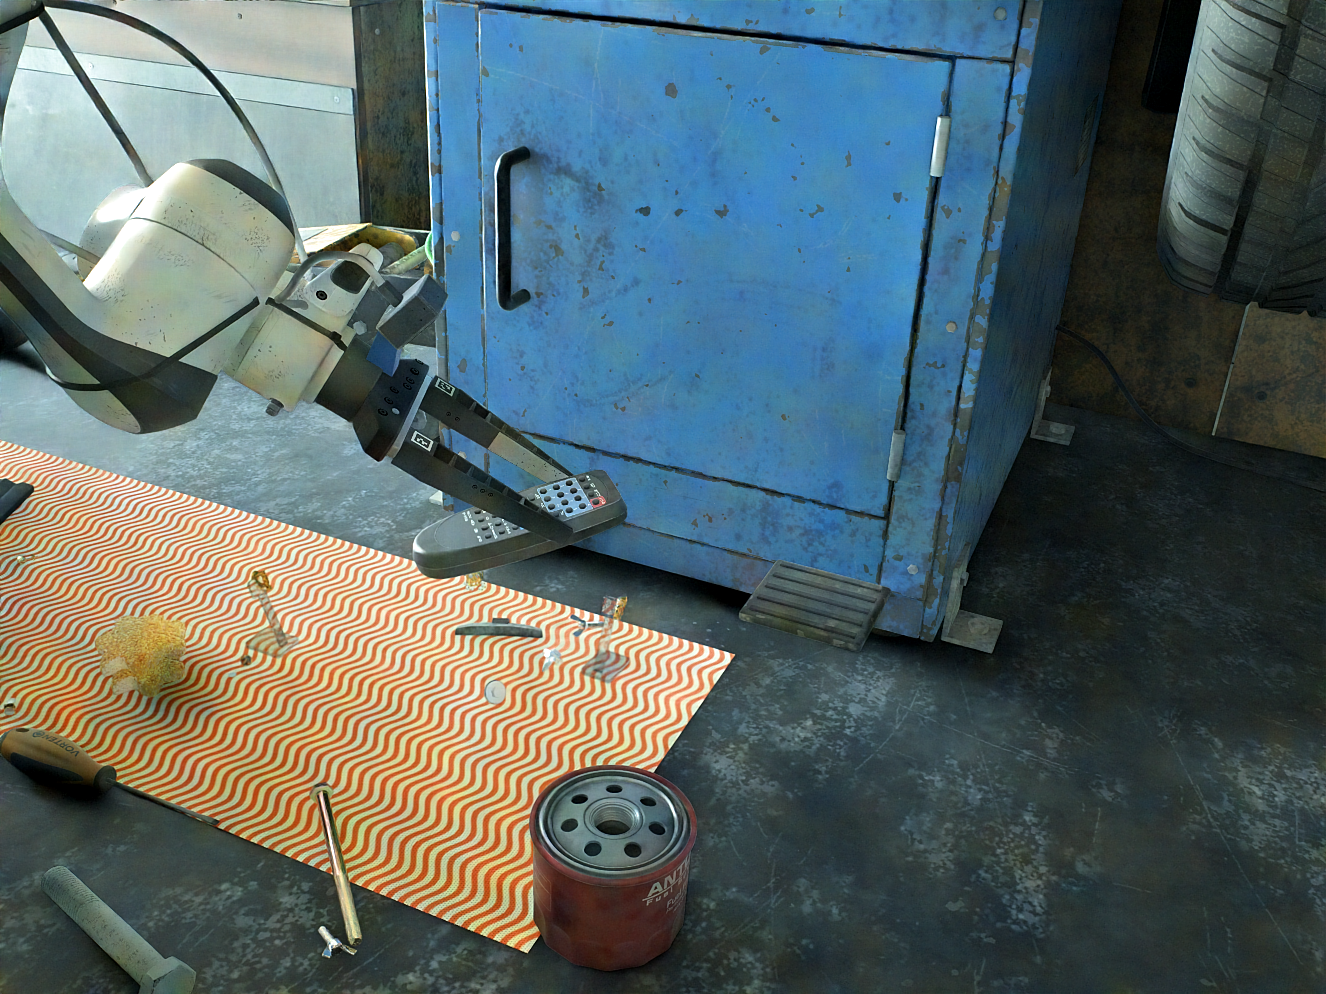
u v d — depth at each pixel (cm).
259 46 158.2
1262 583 120.7
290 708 97.2
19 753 87.6
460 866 83.4
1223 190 77.0
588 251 102.6
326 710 97.2
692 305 100.7
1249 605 117.1
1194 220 80.9
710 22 91.1
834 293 95.3
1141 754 97.0
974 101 85.8
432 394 96.5
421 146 170.4
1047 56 89.1
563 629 108.5
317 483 130.3
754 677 103.8
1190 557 124.6
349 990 74.3
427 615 109.4
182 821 86.0
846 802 90.8
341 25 152.1
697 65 92.4
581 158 99.4
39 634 104.3
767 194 94.3
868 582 99.5
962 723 99.5
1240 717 101.7
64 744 87.9
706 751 95.2
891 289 93.4
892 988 76.2
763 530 107.2
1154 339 149.4
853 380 97.6
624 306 103.3
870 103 88.4
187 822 86.0
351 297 89.6
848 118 89.4
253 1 155.8
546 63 97.2
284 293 85.5
